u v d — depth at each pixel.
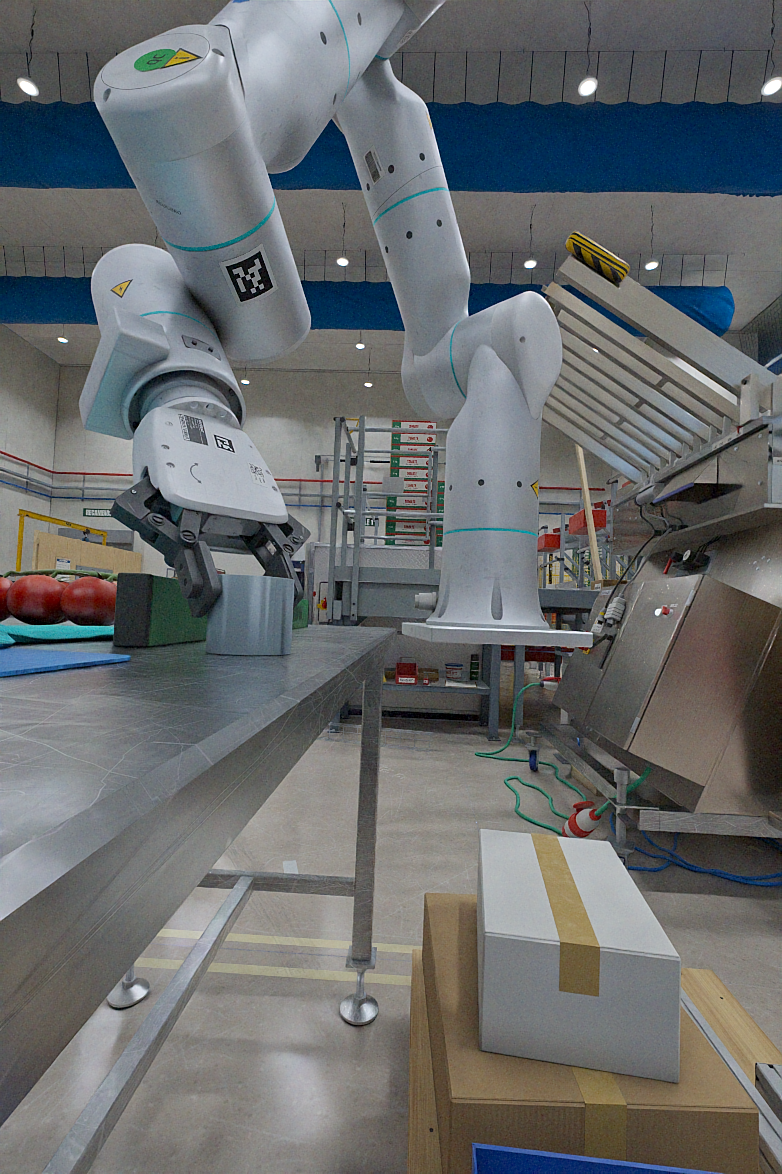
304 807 2.163
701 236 11.590
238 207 0.393
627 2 7.288
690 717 1.581
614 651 1.972
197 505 0.349
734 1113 0.598
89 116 8.218
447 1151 0.599
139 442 0.376
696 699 1.583
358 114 0.606
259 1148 0.794
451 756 3.039
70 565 11.452
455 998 0.750
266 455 18.713
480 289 12.322
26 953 0.057
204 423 0.399
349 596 3.559
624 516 2.717
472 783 2.563
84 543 11.925
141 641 0.349
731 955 1.306
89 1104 0.577
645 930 0.684
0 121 8.295
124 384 0.398
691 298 12.104
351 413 18.659
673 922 1.440
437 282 0.658
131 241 12.497
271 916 1.390
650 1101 0.602
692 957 1.292
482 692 3.513
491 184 8.512
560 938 0.659
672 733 1.581
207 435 0.392
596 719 1.863
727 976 1.227
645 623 1.817
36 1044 0.059
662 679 1.589
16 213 11.751
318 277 13.550
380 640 0.630
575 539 7.052
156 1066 0.927
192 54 0.342
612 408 2.295
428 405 0.740
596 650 2.146
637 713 1.595
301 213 11.389
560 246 12.071
